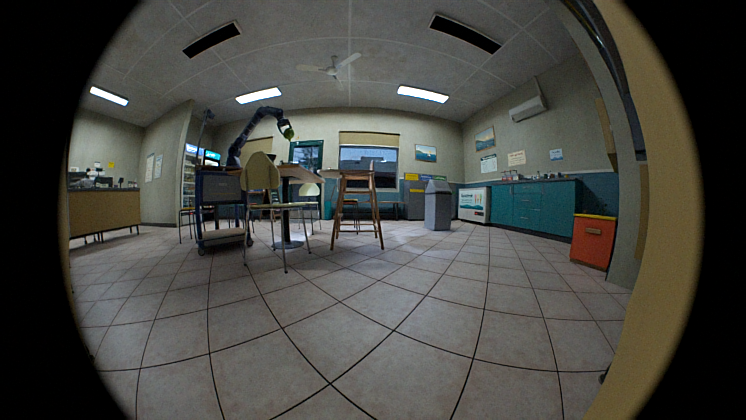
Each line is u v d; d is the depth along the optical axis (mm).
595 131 812
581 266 670
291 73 2165
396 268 1128
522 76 1672
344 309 641
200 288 504
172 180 1662
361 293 788
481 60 1706
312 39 1452
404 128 4146
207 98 1813
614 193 698
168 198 1668
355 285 871
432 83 2715
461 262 1186
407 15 1114
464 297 702
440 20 1082
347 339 462
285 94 2821
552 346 248
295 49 1578
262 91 2375
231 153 1193
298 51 1643
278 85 2423
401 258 1337
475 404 183
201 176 880
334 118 3821
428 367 337
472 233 2343
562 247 1203
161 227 1592
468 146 4228
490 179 3477
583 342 176
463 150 4493
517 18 614
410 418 182
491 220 2953
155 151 1358
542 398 110
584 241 680
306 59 1886
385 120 4042
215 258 928
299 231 2369
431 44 1629
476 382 248
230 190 1177
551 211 1573
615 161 380
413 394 251
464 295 720
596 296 321
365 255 1405
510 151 2726
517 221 2266
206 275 646
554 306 429
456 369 311
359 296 758
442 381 279
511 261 1082
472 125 3875
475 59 1729
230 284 647
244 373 219
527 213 2043
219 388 133
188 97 1406
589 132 920
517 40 975
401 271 1075
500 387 205
